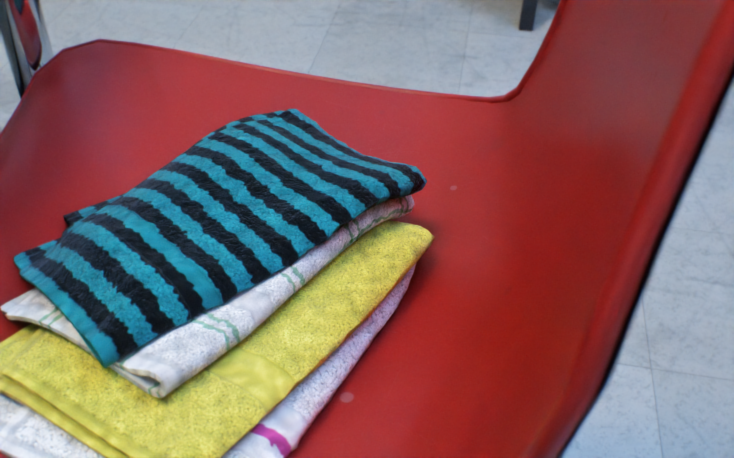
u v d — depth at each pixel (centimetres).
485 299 48.2
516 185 54.0
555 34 56.0
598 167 41.3
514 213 52.3
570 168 46.8
